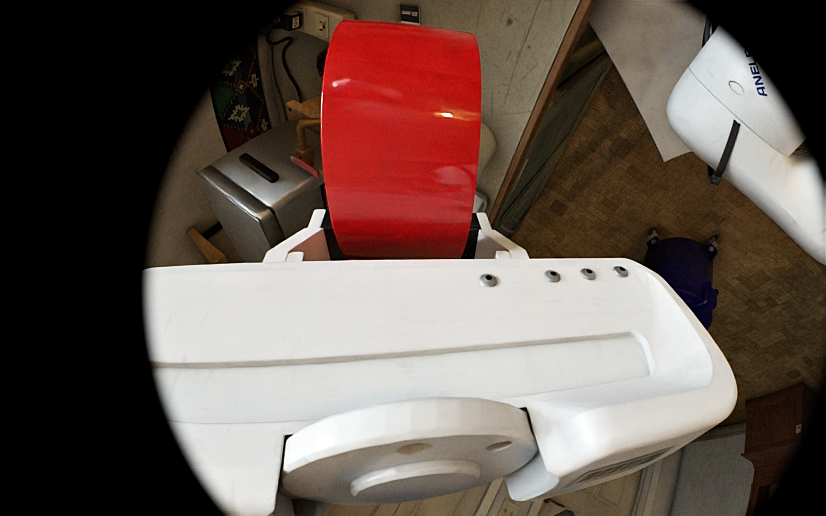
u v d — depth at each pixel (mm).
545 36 331
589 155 1268
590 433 60
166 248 563
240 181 402
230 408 60
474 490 1845
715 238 1219
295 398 66
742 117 155
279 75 562
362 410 53
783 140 153
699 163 1075
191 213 588
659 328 98
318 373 71
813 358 1346
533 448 72
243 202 388
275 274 86
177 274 79
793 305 1240
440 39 93
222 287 79
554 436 66
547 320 93
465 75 91
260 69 542
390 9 379
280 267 89
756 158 165
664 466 2273
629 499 2169
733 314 1451
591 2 285
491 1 325
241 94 540
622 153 1196
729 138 166
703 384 75
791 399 1502
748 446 1612
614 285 110
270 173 413
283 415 62
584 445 60
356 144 87
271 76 579
